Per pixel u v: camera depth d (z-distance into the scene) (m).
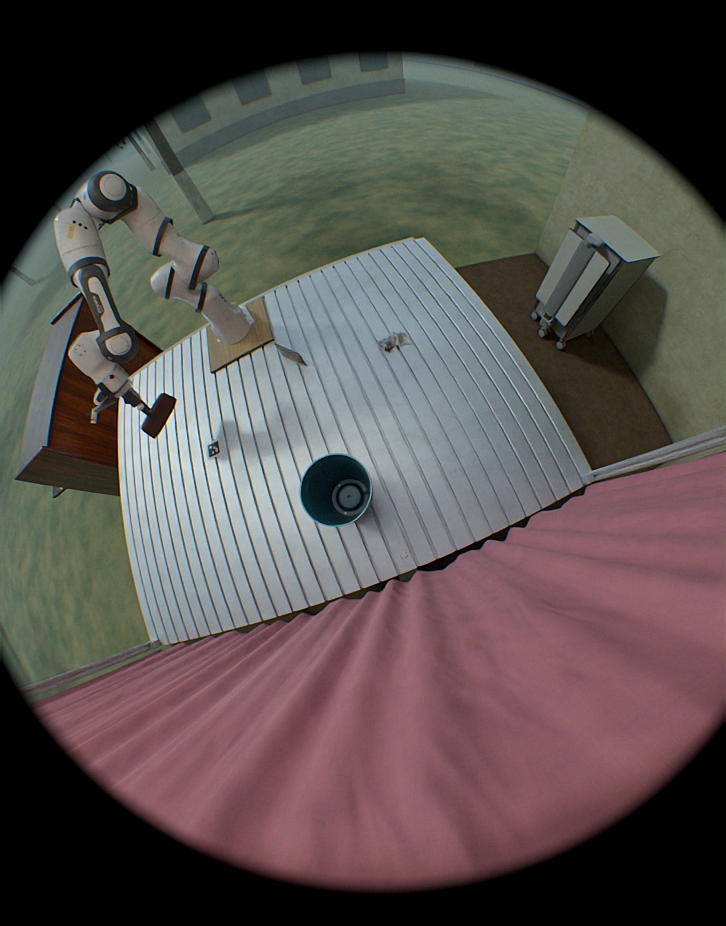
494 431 0.755
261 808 0.094
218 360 0.916
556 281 1.317
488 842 0.050
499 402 0.772
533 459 0.725
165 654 0.610
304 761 0.142
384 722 0.163
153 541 0.799
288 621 1.541
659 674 0.085
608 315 1.619
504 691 0.150
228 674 0.355
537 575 0.342
